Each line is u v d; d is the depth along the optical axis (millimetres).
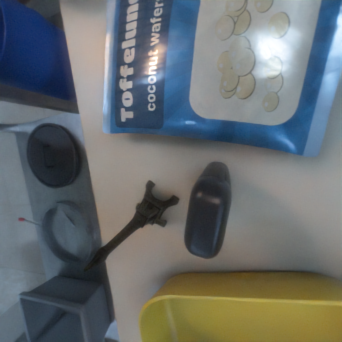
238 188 149
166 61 117
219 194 71
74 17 177
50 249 934
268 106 107
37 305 886
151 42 120
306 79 104
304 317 144
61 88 788
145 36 122
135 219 134
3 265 1606
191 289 143
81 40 178
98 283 868
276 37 99
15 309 1305
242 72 105
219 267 165
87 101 186
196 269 173
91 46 175
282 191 139
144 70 125
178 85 117
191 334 182
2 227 1528
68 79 777
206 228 74
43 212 893
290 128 111
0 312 1740
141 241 189
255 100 107
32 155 878
